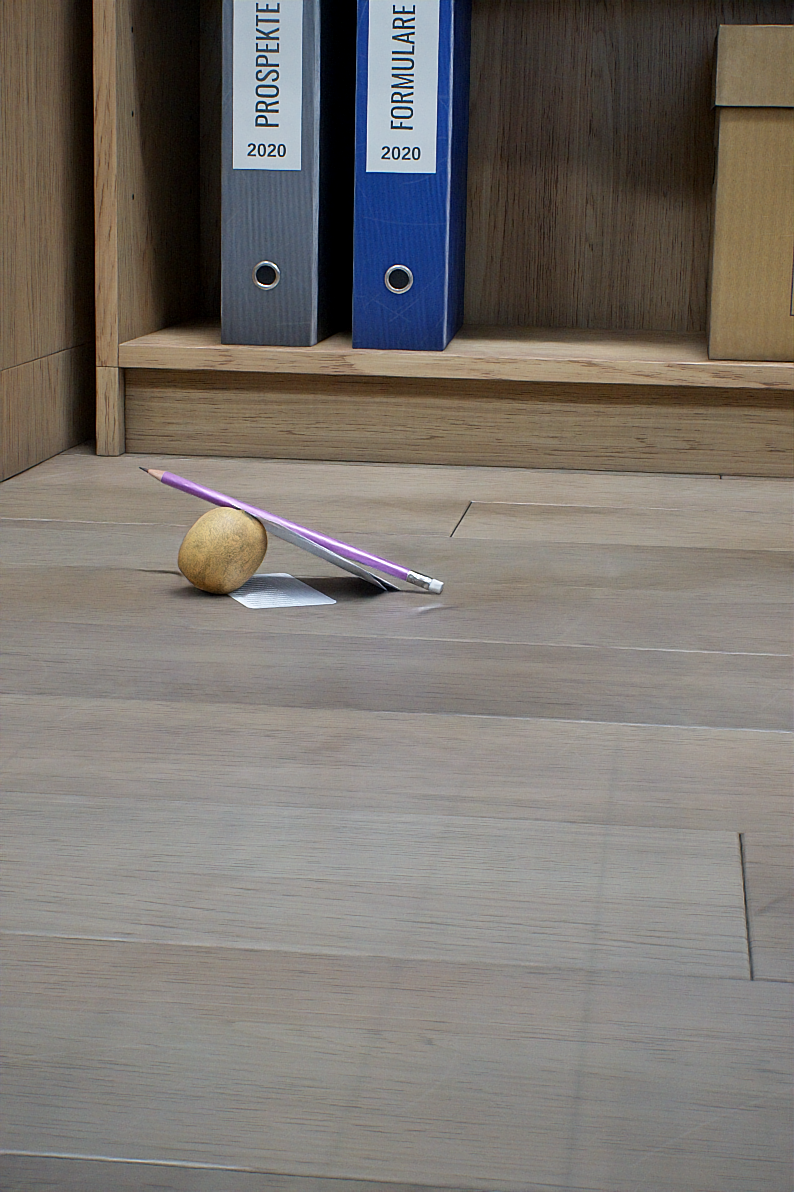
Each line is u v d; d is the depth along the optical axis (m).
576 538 1.440
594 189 1.971
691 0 1.930
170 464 1.726
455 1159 0.556
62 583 1.258
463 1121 0.578
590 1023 0.643
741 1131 0.575
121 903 0.736
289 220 1.733
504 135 1.971
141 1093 0.591
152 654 1.092
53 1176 0.543
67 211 1.758
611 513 1.542
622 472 1.730
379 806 0.850
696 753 0.934
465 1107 0.586
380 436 1.751
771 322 1.701
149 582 1.266
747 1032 0.639
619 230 1.975
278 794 0.863
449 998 0.660
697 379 1.693
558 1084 0.601
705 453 1.723
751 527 1.496
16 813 0.831
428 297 1.732
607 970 0.686
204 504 1.537
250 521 1.228
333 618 1.181
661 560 1.367
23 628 1.144
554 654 1.109
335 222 1.847
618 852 0.799
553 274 1.990
